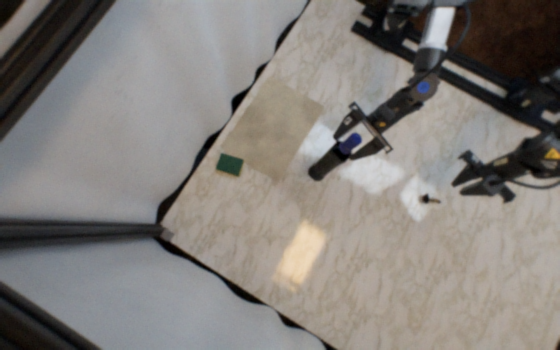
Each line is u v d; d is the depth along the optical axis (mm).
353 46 1080
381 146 702
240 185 988
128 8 429
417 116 1035
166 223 964
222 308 738
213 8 629
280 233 962
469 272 946
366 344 907
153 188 840
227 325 652
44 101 386
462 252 957
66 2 313
